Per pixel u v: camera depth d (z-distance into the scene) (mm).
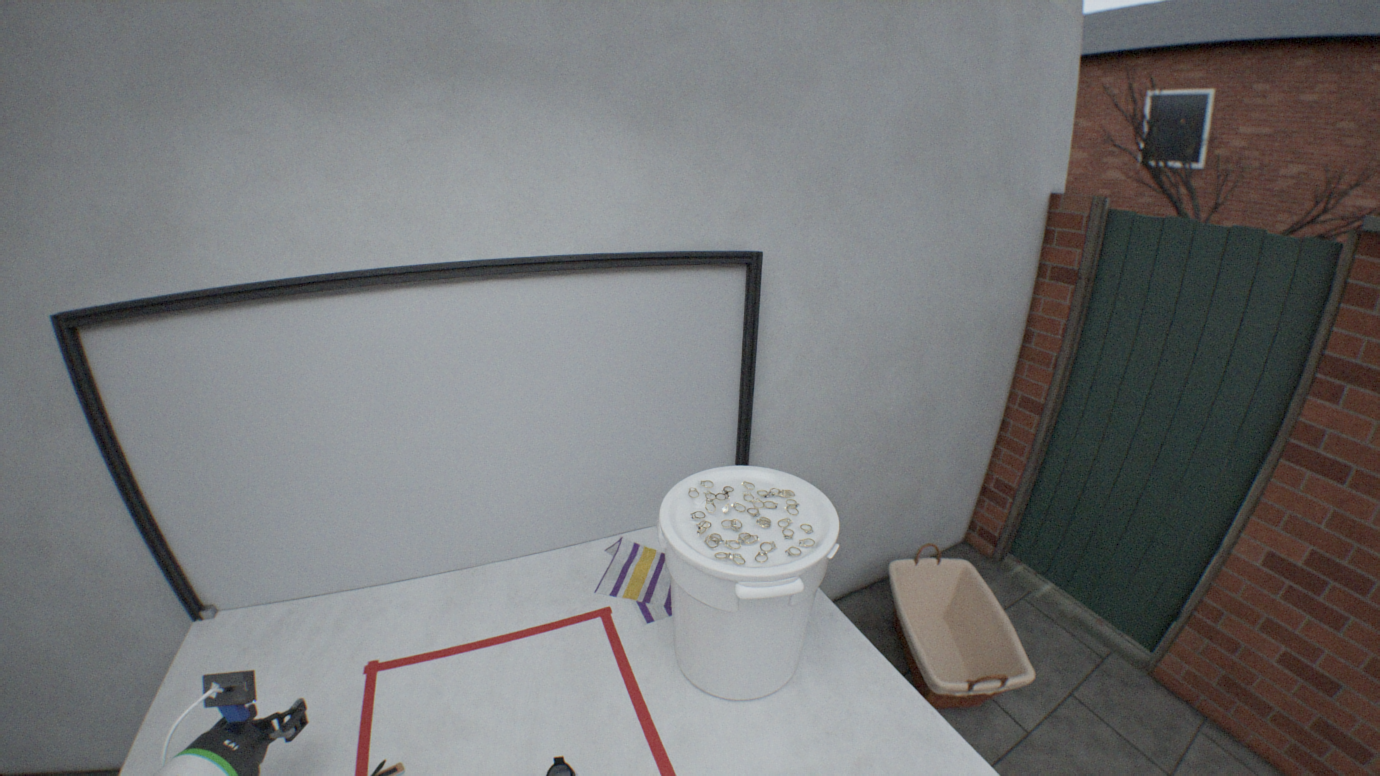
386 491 937
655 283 1065
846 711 779
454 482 1005
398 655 819
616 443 1164
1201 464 1312
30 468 571
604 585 1077
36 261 498
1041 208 1674
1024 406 1938
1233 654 1132
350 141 736
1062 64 1466
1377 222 713
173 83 543
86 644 705
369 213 798
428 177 825
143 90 519
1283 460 1023
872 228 1336
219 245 681
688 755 698
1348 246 805
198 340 664
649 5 874
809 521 790
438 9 715
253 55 597
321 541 896
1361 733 717
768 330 1303
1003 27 1285
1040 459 1921
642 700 796
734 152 1080
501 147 866
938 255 1495
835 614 1012
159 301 590
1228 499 1225
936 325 1608
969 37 1242
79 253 542
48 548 621
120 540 713
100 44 448
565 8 811
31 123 423
